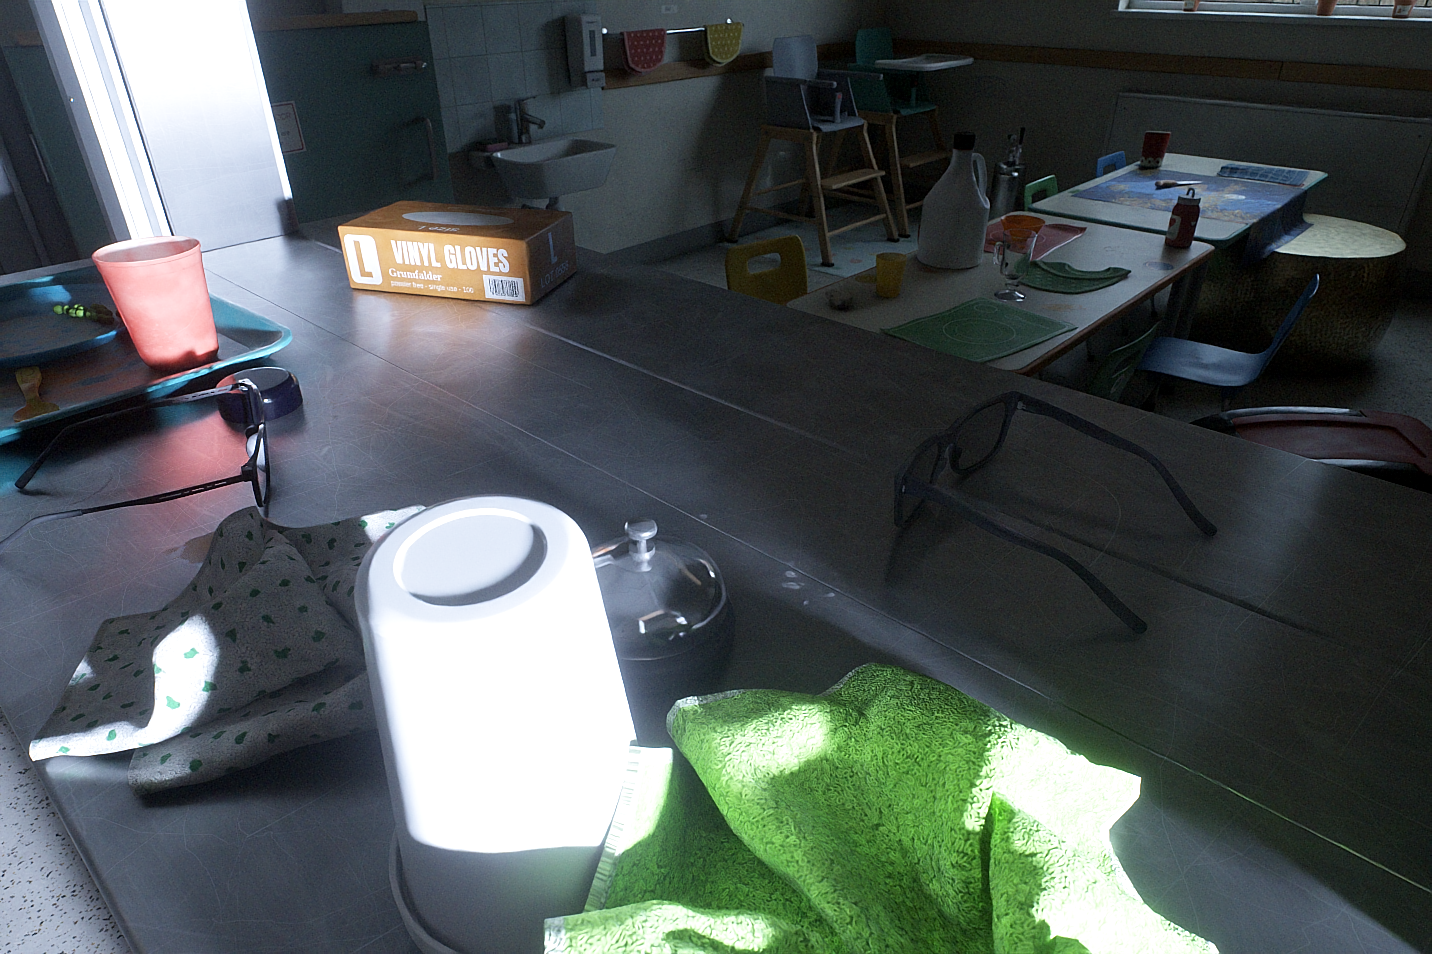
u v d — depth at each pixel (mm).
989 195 4631
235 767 355
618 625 389
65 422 621
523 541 245
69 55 869
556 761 245
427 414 646
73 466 583
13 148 1733
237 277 924
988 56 4354
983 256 2379
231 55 959
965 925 277
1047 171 4384
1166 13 3782
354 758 370
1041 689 401
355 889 318
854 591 464
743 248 2423
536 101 3307
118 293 664
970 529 512
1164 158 3475
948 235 2243
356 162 2198
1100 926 255
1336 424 1522
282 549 420
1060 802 314
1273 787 353
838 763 309
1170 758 367
